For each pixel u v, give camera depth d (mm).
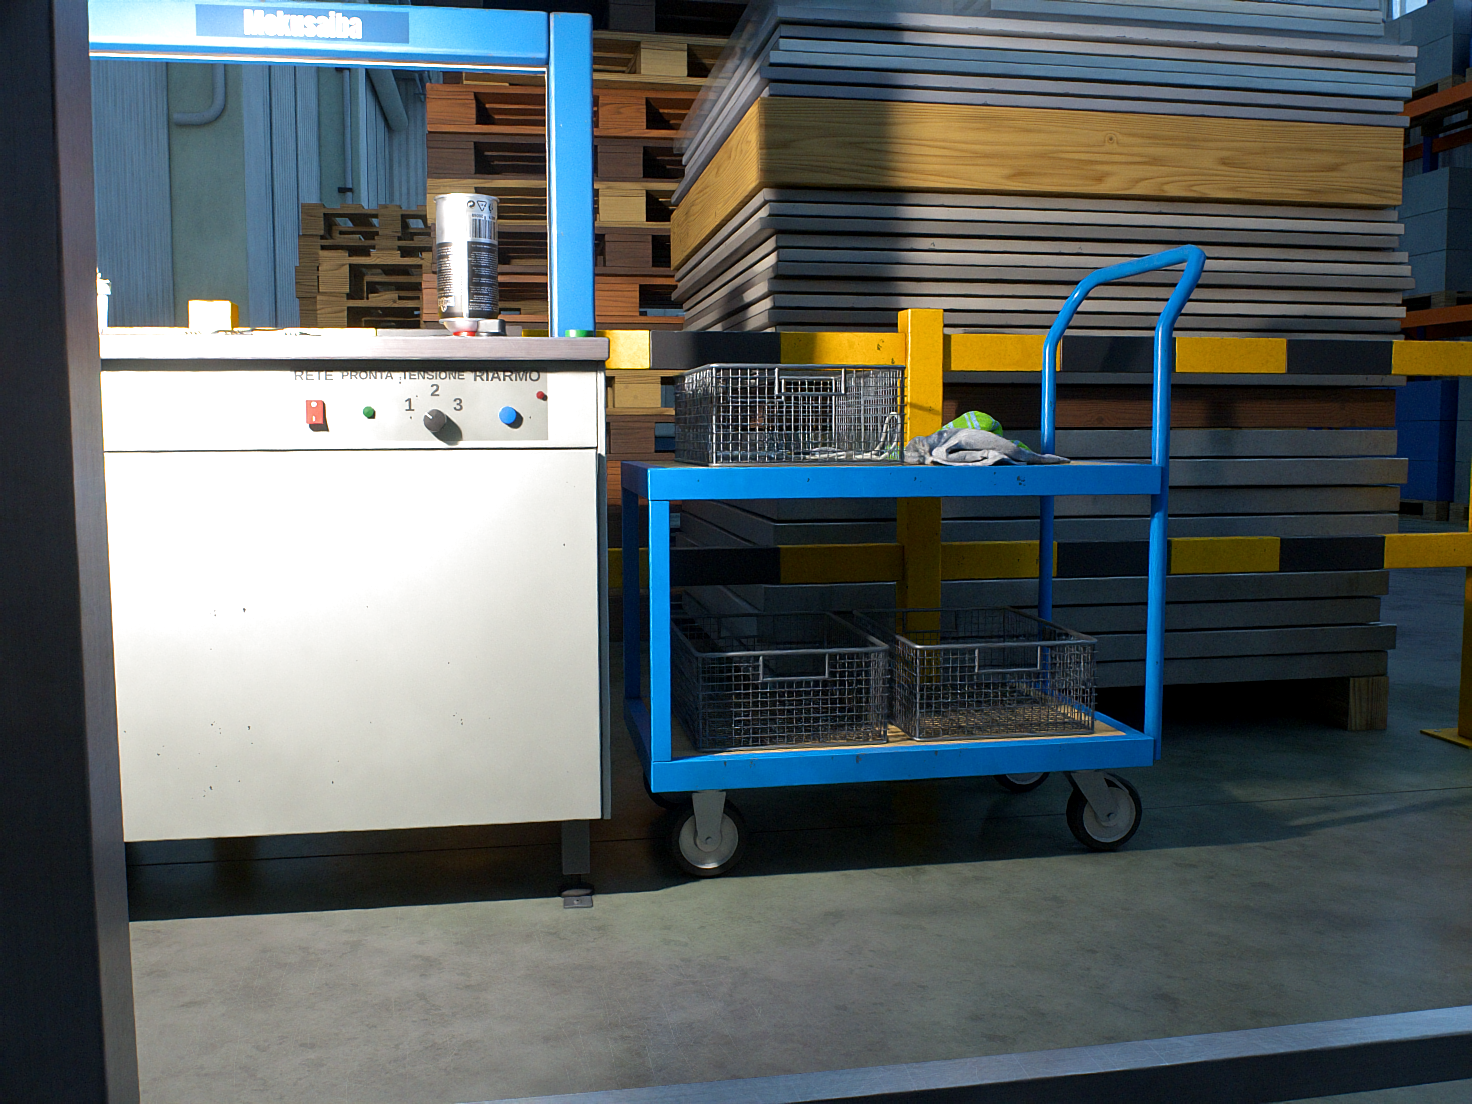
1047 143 2555
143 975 1557
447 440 1719
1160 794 2329
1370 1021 723
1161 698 1965
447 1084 1298
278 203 10301
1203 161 2615
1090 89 2568
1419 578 5683
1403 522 9133
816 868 1947
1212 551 2525
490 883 1884
